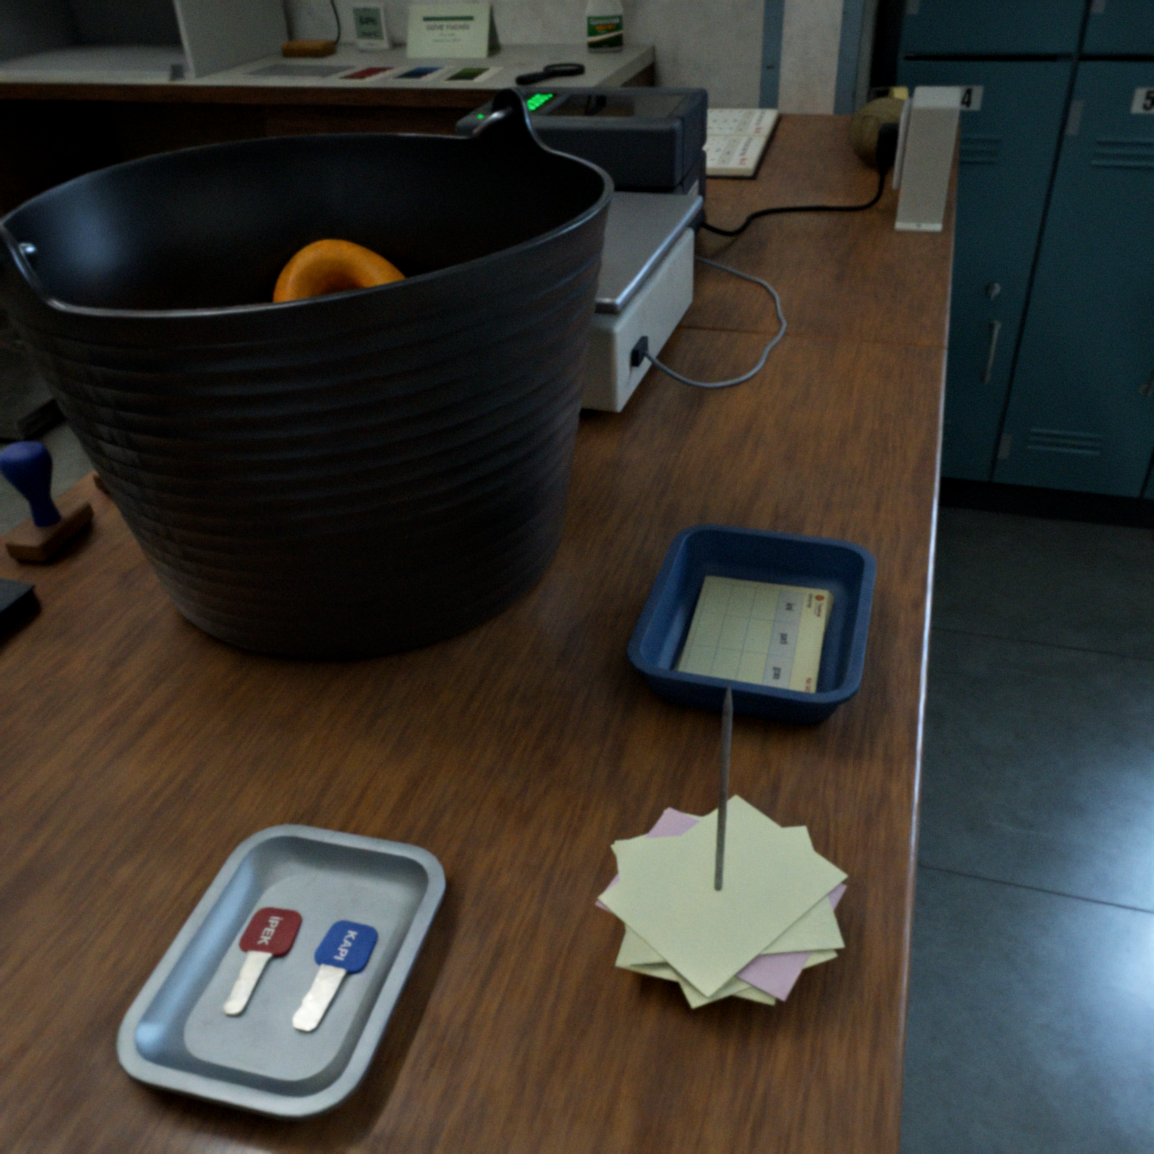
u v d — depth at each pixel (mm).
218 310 443
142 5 2618
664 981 426
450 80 2115
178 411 480
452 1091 392
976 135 1938
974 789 1700
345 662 603
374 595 564
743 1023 409
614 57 2270
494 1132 378
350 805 512
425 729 554
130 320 447
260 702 578
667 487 751
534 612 635
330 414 482
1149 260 1968
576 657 598
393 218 731
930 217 1207
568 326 549
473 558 580
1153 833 1611
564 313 538
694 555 649
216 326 444
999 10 1823
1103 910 1501
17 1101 396
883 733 537
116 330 453
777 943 414
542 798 510
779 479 753
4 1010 428
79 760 546
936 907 1518
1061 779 1710
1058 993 1398
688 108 1064
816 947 412
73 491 783
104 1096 396
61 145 2750
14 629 643
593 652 601
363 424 490
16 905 471
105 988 434
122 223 657
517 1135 377
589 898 461
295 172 714
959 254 2063
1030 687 1895
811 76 1706
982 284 2081
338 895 463
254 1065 399
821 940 415
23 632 640
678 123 1020
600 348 795
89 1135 384
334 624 573
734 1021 410
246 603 568
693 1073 393
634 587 652
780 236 1209
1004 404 2220
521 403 540
